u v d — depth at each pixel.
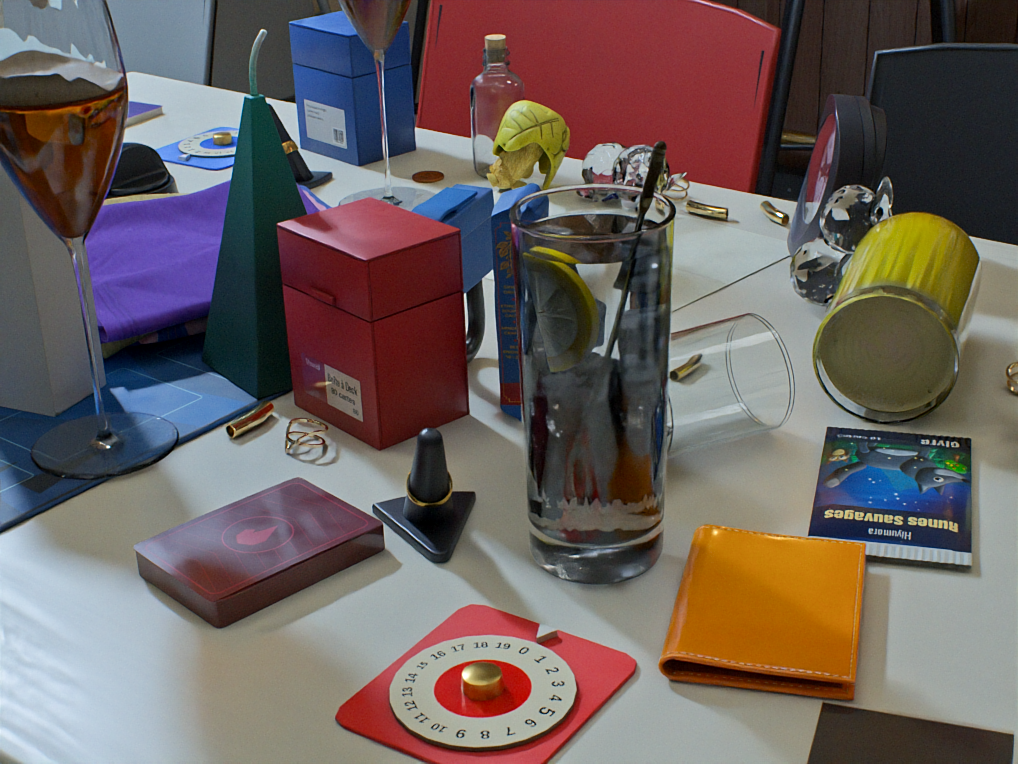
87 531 0.719
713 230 1.051
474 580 0.670
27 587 0.677
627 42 1.481
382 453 0.778
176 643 0.635
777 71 2.772
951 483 0.720
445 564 0.682
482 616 0.641
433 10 1.591
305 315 0.795
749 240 1.031
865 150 0.938
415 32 3.104
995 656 0.608
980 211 1.257
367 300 0.747
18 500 0.743
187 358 0.887
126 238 0.988
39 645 0.637
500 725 0.573
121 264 0.958
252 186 0.815
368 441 0.785
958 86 1.249
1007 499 0.717
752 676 0.597
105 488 0.755
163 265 0.927
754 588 0.638
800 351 0.872
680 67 1.442
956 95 1.251
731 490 0.733
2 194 0.777
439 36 1.593
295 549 0.672
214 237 1.005
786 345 0.880
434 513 0.698
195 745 0.575
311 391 0.813
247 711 0.593
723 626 0.613
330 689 0.603
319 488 0.721
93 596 0.669
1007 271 0.969
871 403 0.800
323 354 0.793
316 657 0.623
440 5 1.587
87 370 0.841
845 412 0.802
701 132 1.428
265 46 2.986
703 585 0.639
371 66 1.189
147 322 0.871
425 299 0.770
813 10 3.124
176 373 0.869
